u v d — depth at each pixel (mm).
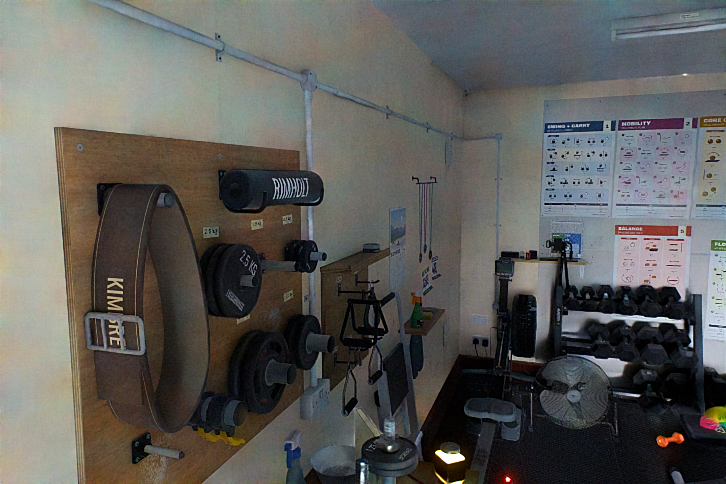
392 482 1235
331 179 1904
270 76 1474
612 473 3269
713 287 4093
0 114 769
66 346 884
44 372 848
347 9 1993
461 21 2542
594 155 4258
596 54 3284
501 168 4527
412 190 3015
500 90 4460
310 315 1576
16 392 807
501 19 2519
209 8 1210
